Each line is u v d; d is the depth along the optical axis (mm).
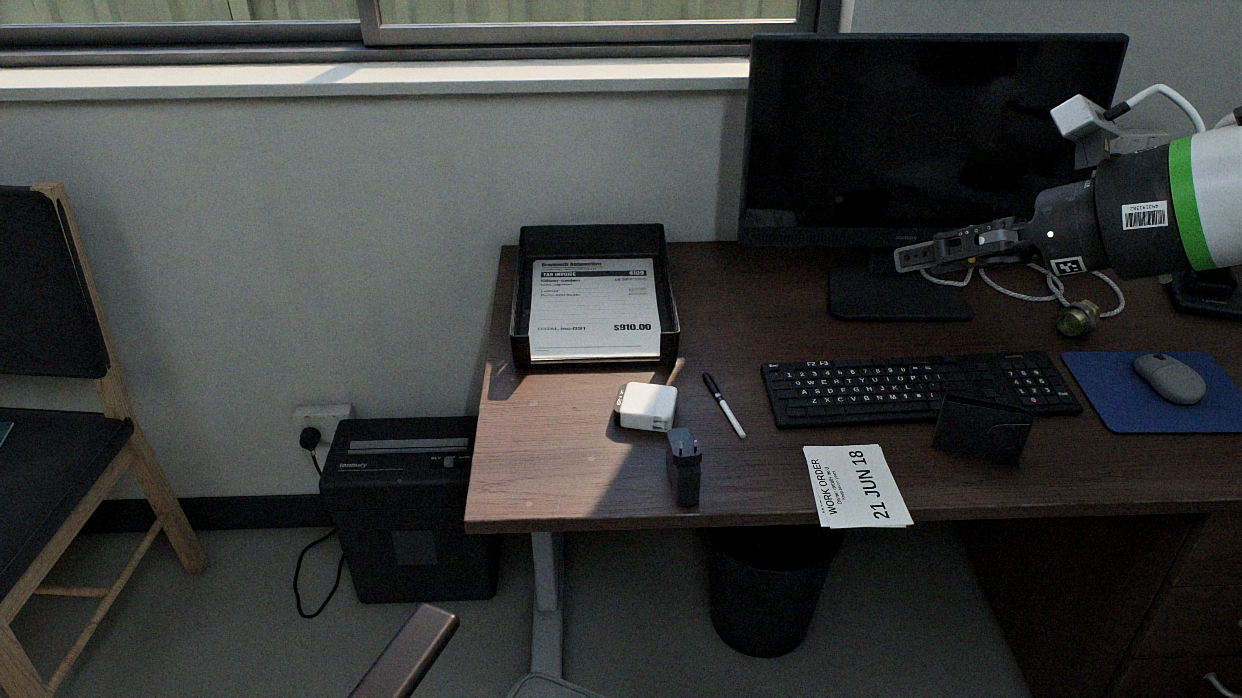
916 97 1361
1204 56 1539
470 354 1848
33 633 1876
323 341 1816
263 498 2052
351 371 1862
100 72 1525
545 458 1228
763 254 1669
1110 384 1348
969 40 1318
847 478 1193
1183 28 1510
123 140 1556
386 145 1579
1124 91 1570
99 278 1713
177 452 1974
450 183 1625
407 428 1836
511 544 2068
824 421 1272
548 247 1647
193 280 1723
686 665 1811
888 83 1351
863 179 1428
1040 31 1504
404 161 1597
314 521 2100
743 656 1827
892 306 1504
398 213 1656
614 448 1244
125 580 1732
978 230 745
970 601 1936
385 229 1674
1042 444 1248
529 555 2042
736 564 1646
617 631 1876
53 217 1487
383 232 1678
